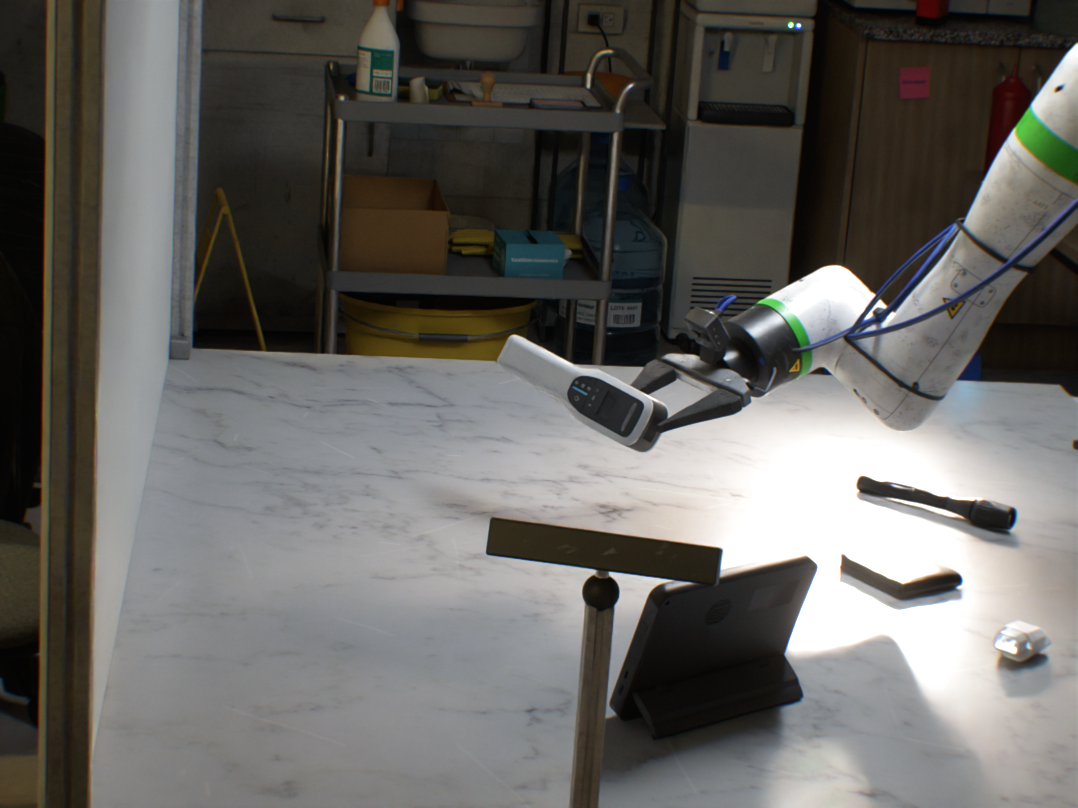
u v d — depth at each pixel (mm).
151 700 2420
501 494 3071
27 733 4080
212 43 6128
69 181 1686
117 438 2460
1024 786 2368
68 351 1721
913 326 2934
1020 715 2529
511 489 3091
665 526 3000
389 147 6257
